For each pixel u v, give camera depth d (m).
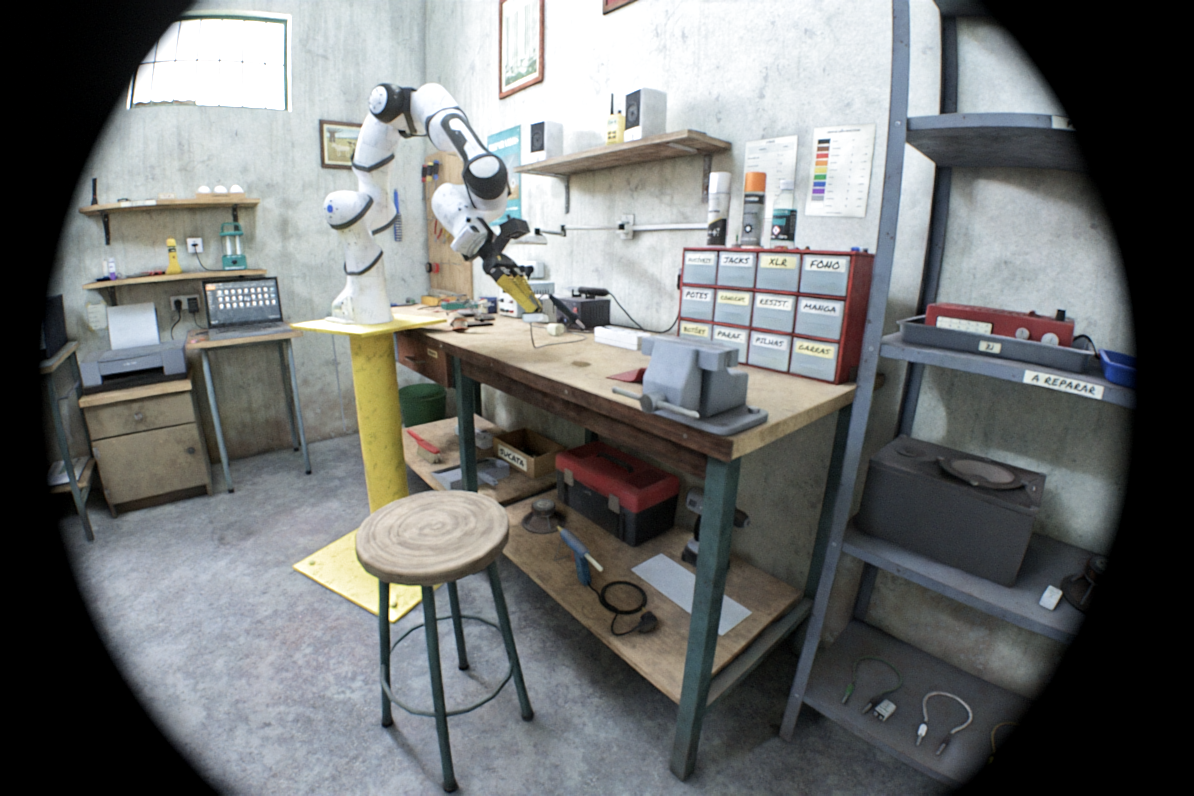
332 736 1.001
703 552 0.798
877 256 0.747
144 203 1.755
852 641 1.122
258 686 1.108
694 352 0.660
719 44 1.244
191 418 1.912
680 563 1.356
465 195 1.144
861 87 0.998
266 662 1.188
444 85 2.469
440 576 0.799
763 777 0.939
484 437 2.166
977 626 0.975
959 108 0.858
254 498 2.044
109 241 1.848
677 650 1.044
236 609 1.370
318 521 1.898
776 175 1.197
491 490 1.756
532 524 1.532
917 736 0.845
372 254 1.388
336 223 1.291
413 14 2.499
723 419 0.709
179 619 1.290
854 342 0.975
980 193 0.865
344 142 2.445
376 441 1.516
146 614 1.280
